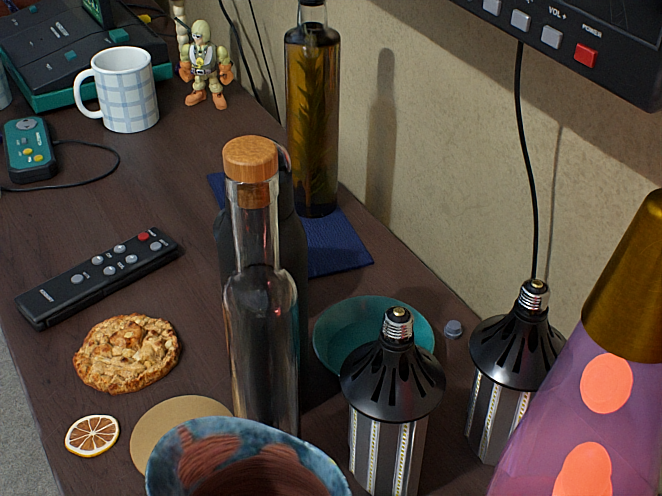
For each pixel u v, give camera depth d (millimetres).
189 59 1102
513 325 588
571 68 507
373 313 795
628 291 315
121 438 688
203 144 1066
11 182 990
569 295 782
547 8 508
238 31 1325
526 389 583
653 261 303
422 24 852
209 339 782
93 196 969
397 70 926
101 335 764
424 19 846
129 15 1229
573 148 709
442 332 793
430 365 585
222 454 489
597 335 333
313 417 708
